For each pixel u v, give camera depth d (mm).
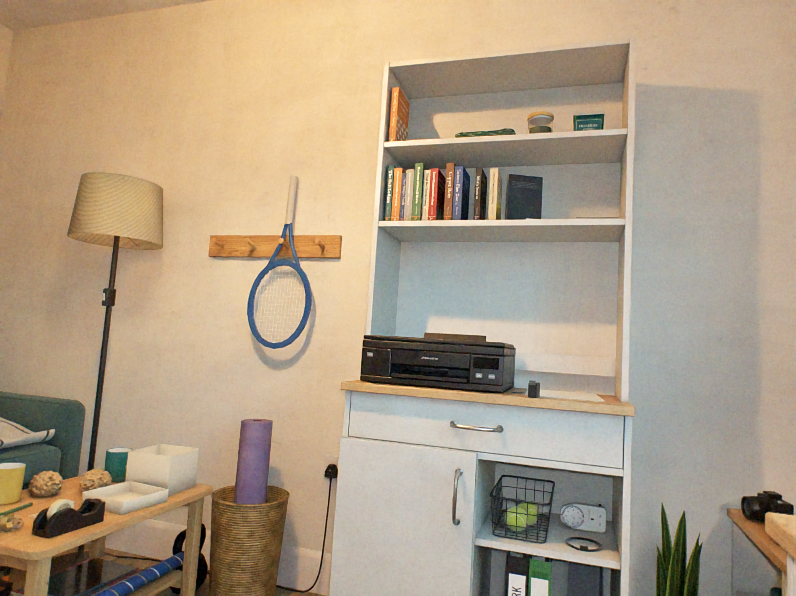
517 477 1789
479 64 1817
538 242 1933
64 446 2284
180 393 2305
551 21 2007
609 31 1941
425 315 2026
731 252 1749
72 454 2301
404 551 1518
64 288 2559
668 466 1735
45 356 2547
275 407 2167
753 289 1719
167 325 2363
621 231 1673
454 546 1480
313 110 2265
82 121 2642
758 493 1553
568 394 1646
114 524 1403
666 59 1873
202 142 2416
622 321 1575
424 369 1789
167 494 1613
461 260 2008
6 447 2070
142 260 2442
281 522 1920
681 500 1713
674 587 1526
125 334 2425
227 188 2349
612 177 1851
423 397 1571
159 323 2377
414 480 1532
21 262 2658
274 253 2189
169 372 2333
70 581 1619
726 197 1770
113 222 2073
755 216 1740
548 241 1886
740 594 1567
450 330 1992
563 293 1888
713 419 1712
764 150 1753
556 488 1791
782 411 1660
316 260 2185
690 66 1847
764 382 1682
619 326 1679
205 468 2230
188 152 2432
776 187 1731
